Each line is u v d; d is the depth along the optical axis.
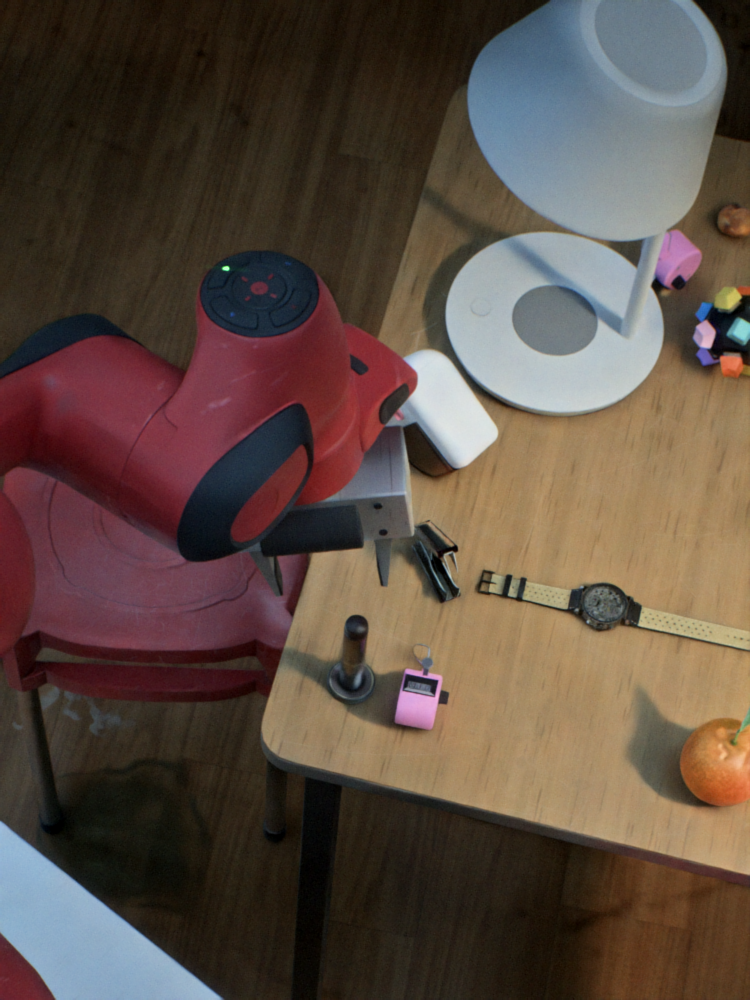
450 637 1.786
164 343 2.790
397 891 2.496
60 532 2.125
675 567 1.827
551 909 2.498
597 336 1.899
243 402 1.274
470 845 2.525
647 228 1.662
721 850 1.721
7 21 2.995
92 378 1.298
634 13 1.599
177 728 2.565
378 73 2.997
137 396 1.291
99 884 2.476
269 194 2.899
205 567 2.118
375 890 2.495
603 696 1.772
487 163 1.993
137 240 2.855
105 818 2.510
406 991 2.446
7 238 2.843
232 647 2.084
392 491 1.446
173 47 2.994
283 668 1.765
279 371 1.276
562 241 1.939
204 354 1.272
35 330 2.786
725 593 1.819
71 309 2.803
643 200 1.635
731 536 1.843
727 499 1.858
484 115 1.636
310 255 2.862
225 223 2.875
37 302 2.804
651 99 1.573
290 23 3.025
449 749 1.743
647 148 1.596
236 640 2.085
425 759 1.738
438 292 1.929
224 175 2.908
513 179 1.633
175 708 2.575
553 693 1.770
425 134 2.958
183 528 1.285
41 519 2.128
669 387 1.902
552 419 1.881
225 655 2.094
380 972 2.454
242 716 2.576
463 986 2.453
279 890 2.488
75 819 2.507
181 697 2.163
